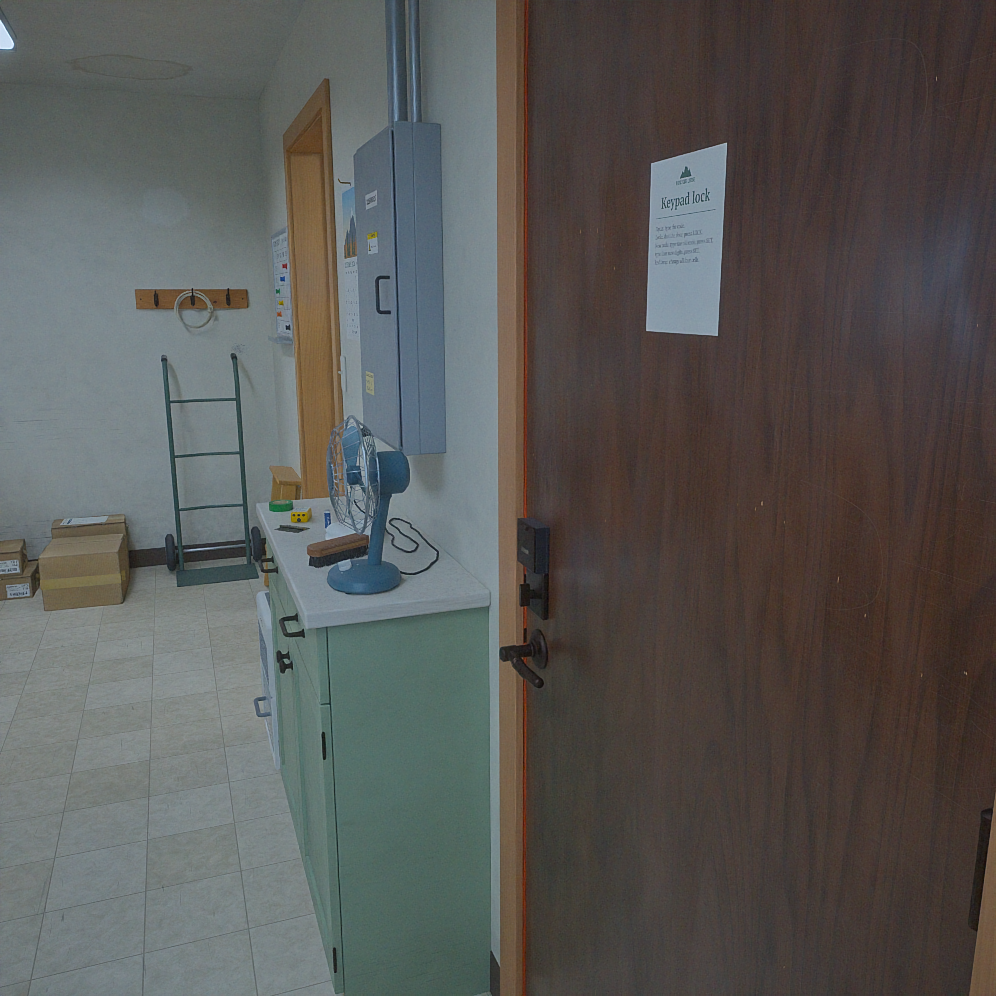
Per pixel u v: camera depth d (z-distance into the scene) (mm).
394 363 1832
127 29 3394
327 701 1631
